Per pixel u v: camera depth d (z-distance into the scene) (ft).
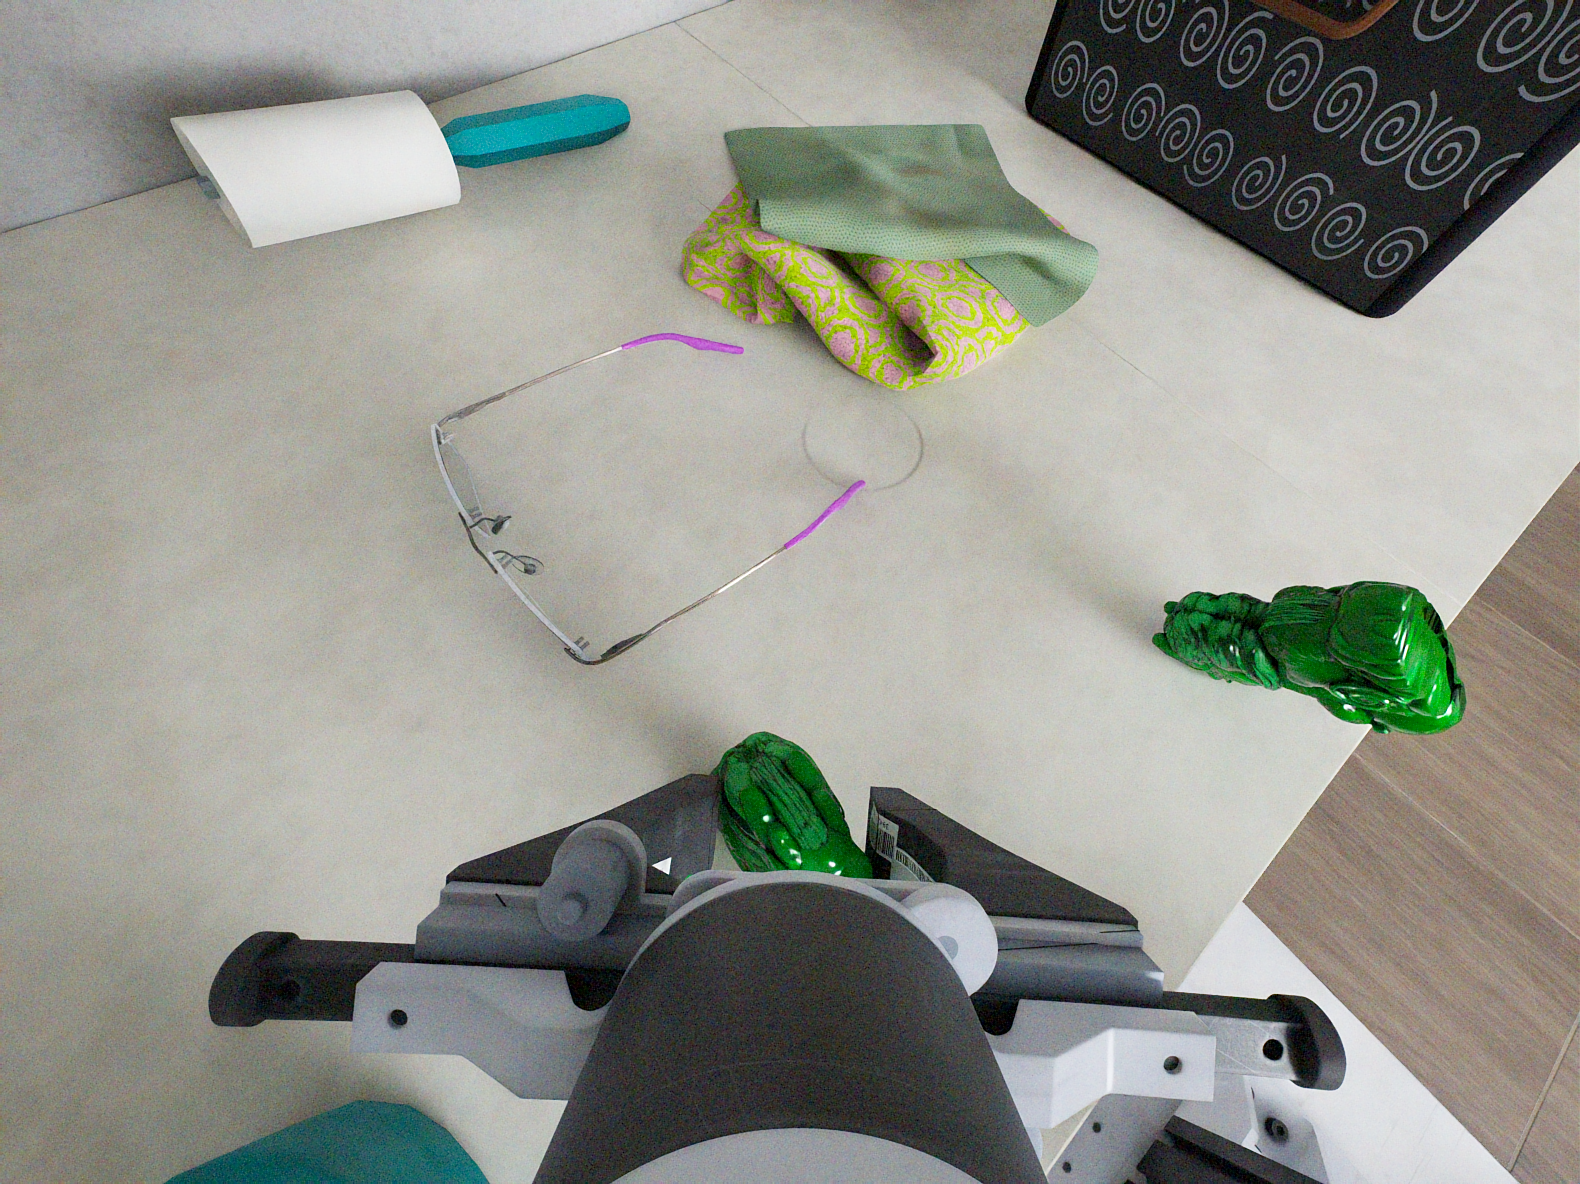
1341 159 1.201
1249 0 1.139
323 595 0.917
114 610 0.889
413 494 0.996
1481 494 1.143
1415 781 3.534
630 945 0.377
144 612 0.890
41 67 1.072
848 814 0.840
